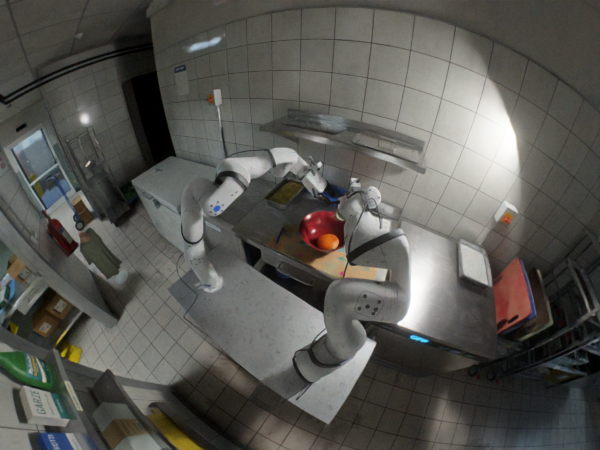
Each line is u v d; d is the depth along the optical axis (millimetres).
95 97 1589
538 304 557
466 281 838
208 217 1336
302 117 1123
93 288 1383
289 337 805
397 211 1193
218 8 767
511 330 626
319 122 1045
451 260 964
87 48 994
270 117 1250
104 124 1946
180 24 924
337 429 941
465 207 927
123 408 345
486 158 696
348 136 889
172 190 1487
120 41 1386
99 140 1983
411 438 785
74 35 561
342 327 325
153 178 1658
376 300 326
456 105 646
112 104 1908
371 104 892
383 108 874
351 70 814
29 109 1248
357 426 943
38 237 681
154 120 2388
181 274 1886
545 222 582
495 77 430
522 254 785
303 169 863
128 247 2095
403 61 652
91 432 141
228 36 917
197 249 766
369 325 871
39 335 787
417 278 893
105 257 1453
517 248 797
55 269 775
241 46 948
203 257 785
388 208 1217
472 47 411
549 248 610
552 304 675
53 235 994
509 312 678
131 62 1784
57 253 967
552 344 501
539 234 641
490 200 798
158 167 1828
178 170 1740
